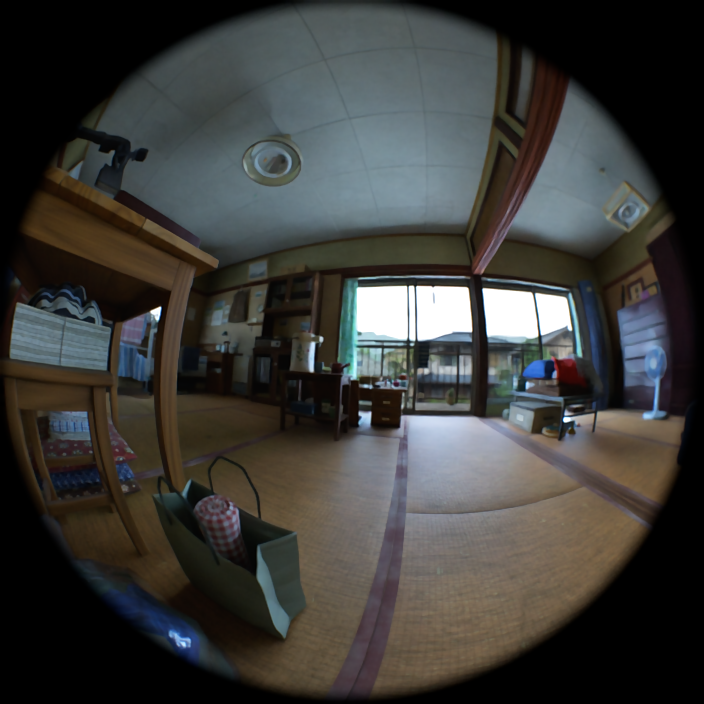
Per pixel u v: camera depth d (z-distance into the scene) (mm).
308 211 2122
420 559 290
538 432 1057
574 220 1059
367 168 1443
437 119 759
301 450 1044
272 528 188
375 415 1711
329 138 1096
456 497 555
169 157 813
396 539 380
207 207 1762
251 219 2176
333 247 2754
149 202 1267
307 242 2818
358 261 2608
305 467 837
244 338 3002
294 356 1465
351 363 2468
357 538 392
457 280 2349
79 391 114
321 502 569
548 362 1077
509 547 230
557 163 572
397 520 469
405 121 854
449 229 2191
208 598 98
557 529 190
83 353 136
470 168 1170
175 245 248
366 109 783
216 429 1124
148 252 215
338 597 187
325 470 827
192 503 210
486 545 274
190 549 116
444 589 175
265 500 527
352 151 1244
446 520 434
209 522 136
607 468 257
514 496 451
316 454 1010
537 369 1173
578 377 842
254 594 93
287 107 727
